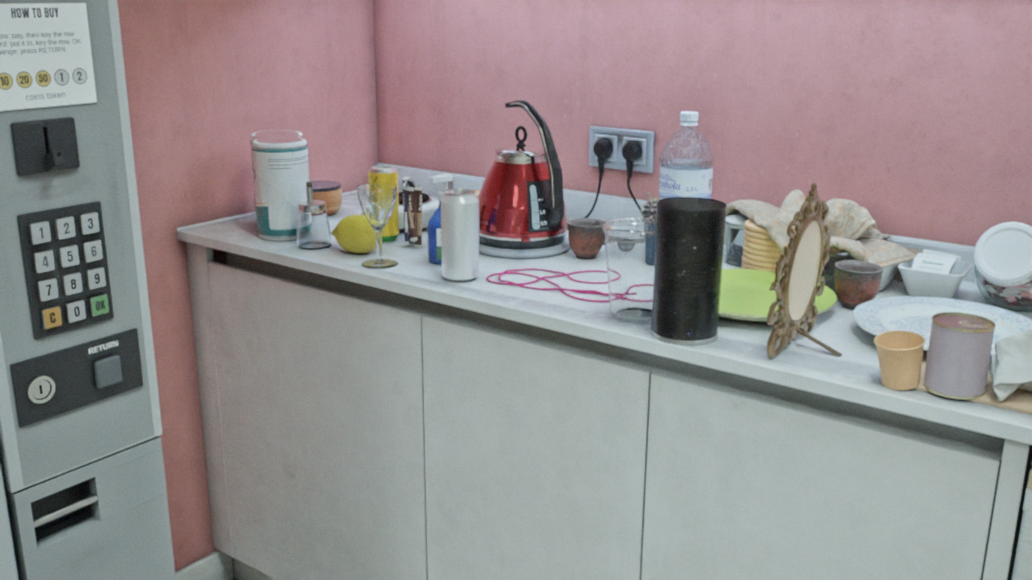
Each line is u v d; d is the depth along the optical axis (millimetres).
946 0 1692
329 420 1990
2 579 969
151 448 1083
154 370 1067
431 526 1879
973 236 1752
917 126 1766
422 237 2069
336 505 2039
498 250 1911
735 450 1446
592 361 1564
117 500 1059
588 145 2186
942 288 1629
